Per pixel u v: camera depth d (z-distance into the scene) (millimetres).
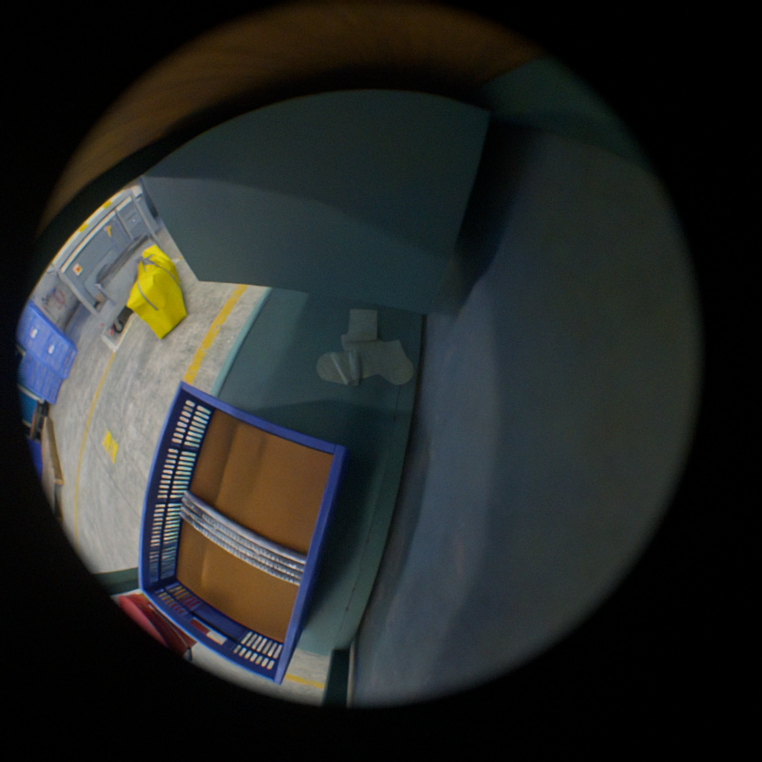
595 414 62
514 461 127
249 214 247
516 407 148
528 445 117
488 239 253
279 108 114
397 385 577
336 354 610
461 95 159
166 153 165
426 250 250
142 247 931
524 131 105
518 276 172
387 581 283
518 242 169
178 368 763
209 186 201
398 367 600
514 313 177
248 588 222
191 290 1040
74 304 1199
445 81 115
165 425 288
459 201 180
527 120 62
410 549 263
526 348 150
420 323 685
